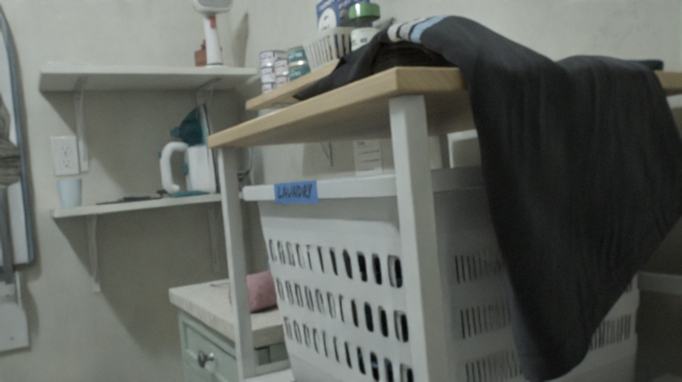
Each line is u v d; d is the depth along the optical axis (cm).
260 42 173.8
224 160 79.9
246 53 184.6
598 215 49.6
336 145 138.9
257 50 176.4
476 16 94.5
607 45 74.5
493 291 52.3
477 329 51.6
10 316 160.7
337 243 58.6
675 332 70.0
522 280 43.7
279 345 89.5
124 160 177.6
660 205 54.1
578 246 48.3
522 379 54.8
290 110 56.7
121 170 177.1
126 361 176.2
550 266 44.6
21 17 165.2
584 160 49.0
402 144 42.7
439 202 48.8
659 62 61.7
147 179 180.7
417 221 42.4
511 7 87.9
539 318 43.8
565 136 48.4
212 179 171.2
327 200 58.9
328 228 59.8
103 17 175.8
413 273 42.9
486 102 43.0
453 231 49.6
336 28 105.8
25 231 160.7
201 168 170.4
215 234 190.1
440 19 49.4
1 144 10.9
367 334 56.5
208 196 163.5
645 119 53.6
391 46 51.3
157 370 180.5
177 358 183.6
